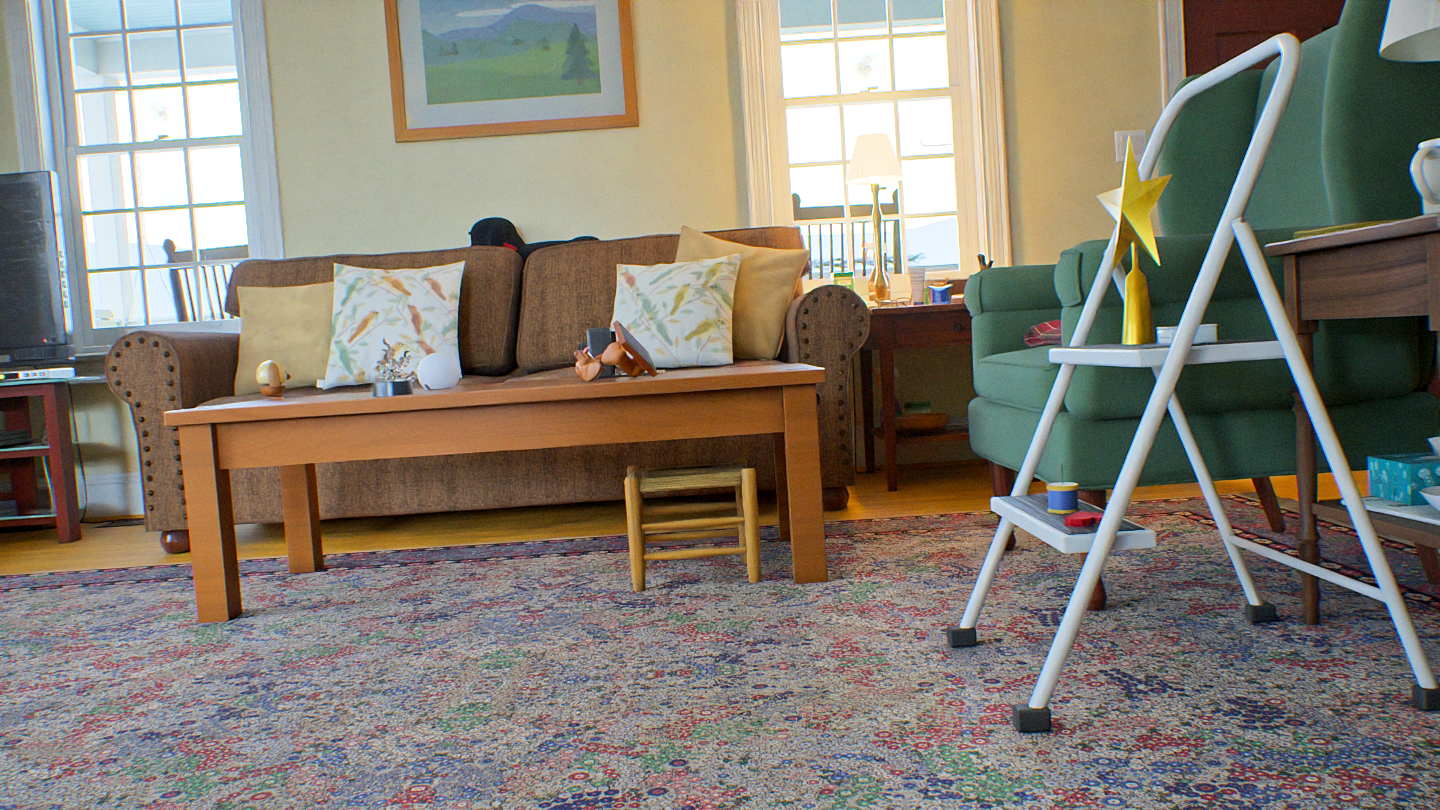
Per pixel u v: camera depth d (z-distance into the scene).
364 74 4.184
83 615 2.510
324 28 4.174
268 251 4.213
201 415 2.309
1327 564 2.210
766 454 3.319
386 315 3.557
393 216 4.217
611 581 2.511
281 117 4.193
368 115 4.194
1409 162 1.868
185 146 4.282
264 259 3.965
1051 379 1.998
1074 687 1.572
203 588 2.352
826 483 3.312
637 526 2.372
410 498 3.321
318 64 4.182
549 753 1.451
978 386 2.469
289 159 4.203
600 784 1.334
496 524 3.527
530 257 3.910
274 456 2.359
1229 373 1.882
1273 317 1.361
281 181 4.208
